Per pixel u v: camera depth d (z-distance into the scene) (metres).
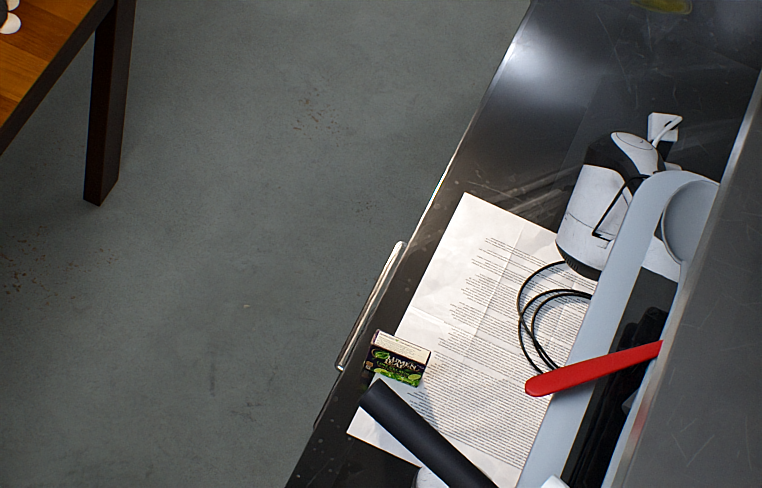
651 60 2.849
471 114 3.861
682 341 0.943
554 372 1.228
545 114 2.727
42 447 3.154
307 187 3.640
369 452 2.297
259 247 3.522
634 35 2.875
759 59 2.905
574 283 2.538
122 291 3.390
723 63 2.881
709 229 1.013
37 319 3.312
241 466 3.217
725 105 2.823
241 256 3.499
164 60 3.764
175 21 3.838
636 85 2.807
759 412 0.926
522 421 2.376
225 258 3.488
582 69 2.803
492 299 2.489
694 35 2.906
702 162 2.737
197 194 3.568
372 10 3.987
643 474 0.887
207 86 3.746
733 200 1.013
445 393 2.377
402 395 2.360
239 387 3.317
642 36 2.878
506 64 2.774
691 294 0.965
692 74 2.850
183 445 3.218
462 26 4.018
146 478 3.161
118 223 3.484
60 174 3.525
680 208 1.359
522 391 2.405
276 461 3.239
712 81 2.850
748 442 0.913
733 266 0.983
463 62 3.950
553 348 2.460
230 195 3.585
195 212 3.540
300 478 2.252
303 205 3.610
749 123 1.060
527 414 2.385
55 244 3.422
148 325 3.356
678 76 2.840
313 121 3.751
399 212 3.653
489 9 4.070
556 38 2.832
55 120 3.604
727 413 0.921
